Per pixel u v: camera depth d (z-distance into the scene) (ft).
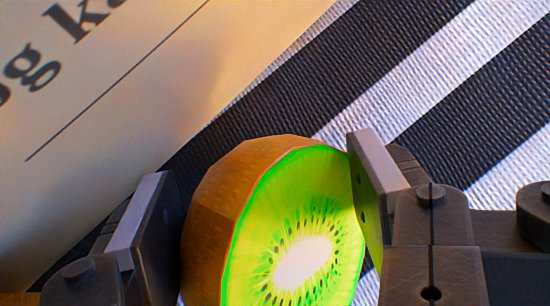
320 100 0.539
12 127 0.325
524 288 0.263
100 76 0.349
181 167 0.537
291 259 0.391
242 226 0.345
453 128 0.521
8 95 0.301
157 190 0.378
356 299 0.497
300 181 0.383
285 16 0.498
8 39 0.271
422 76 0.535
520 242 0.264
